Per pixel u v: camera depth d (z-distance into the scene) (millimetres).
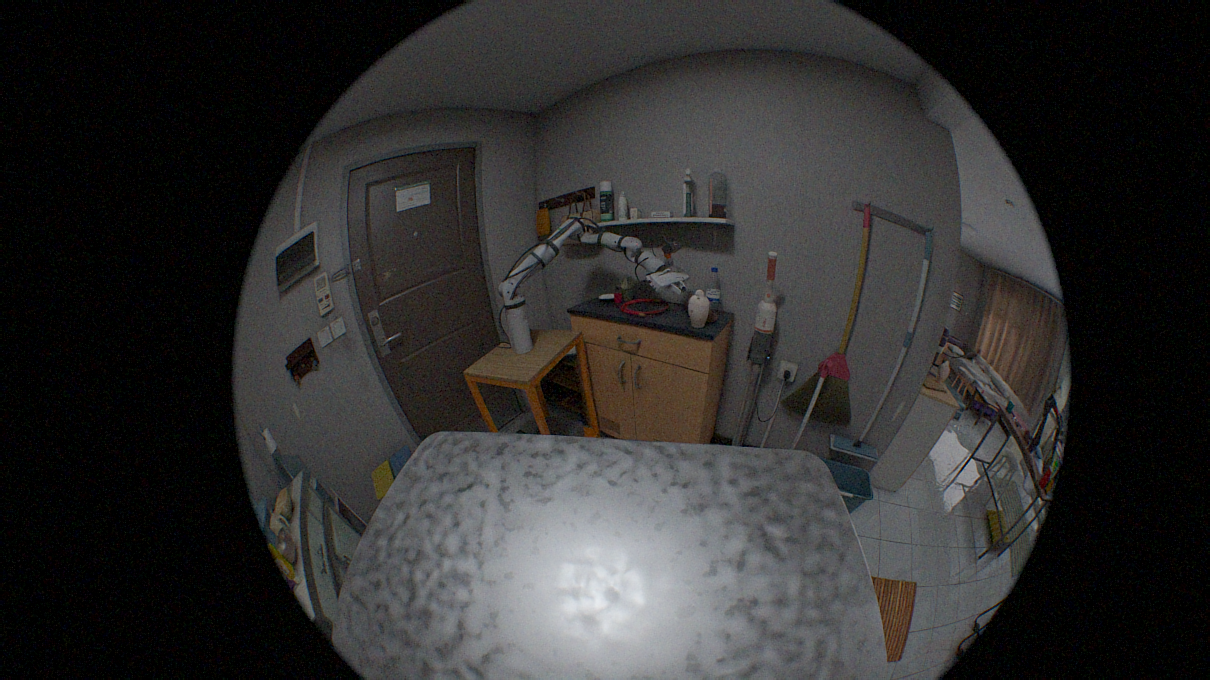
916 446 861
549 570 200
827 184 643
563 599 174
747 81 497
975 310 1787
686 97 668
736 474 313
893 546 734
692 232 1065
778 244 898
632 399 1333
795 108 496
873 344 846
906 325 709
